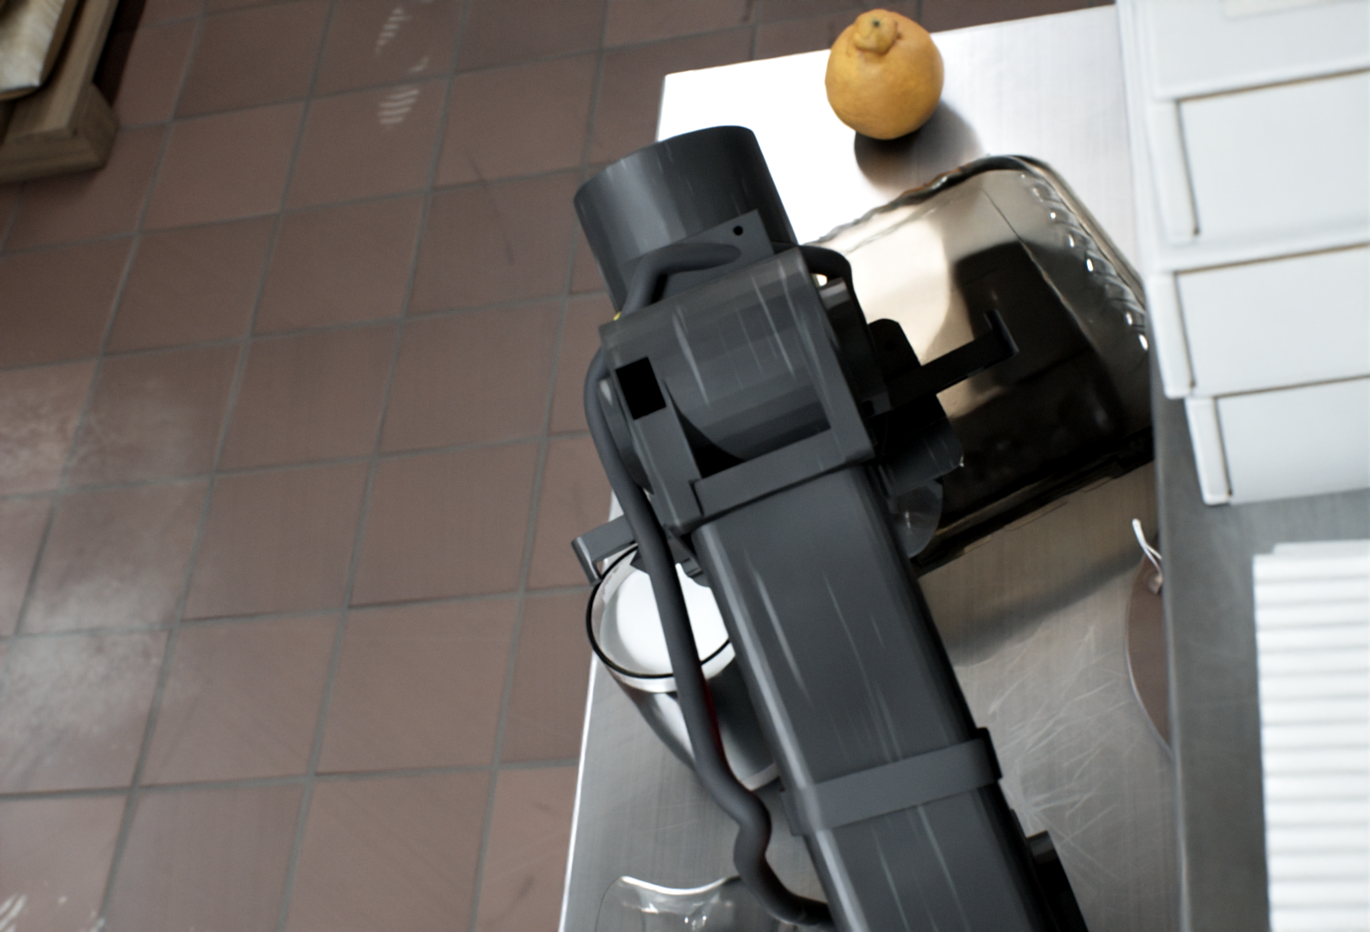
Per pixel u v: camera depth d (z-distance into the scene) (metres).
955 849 0.546
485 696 2.249
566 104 2.744
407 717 2.262
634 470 0.603
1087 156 1.224
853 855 0.550
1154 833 0.977
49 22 2.892
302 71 2.941
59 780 2.350
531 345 2.520
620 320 0.604
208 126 2.932
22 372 2.753
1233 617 0.440
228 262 2.759
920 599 0.566
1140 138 0.417
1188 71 0.367
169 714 2.359
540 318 2.541
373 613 2.356
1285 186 0.382
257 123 2.906
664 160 0.661
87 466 2.620
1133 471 1.093
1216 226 0.391
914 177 1.254
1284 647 0.403
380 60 2.907
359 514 2.446
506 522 2.375
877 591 0.565
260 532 2.473
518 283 2.585
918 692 0.557
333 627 2.362
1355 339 0.409
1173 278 0.398
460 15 2.914
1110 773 1.000
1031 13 2.595
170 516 2.531
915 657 0.559
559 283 2.566
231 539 2.480
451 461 2.451
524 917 2.084
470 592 2.333
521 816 2.152
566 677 2.233
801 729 0.560
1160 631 1.026
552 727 2.202
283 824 2.231
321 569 2.415
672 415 0.580
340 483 2.481
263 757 2.288
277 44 2.993
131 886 2.241
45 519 2.588
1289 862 0.378
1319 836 0.379
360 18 2.973
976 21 2.614
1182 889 0.412
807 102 1.316
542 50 2.821
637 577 0.996
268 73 2.960
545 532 2.351
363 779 2.233
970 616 1.071
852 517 0.571
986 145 1.252
